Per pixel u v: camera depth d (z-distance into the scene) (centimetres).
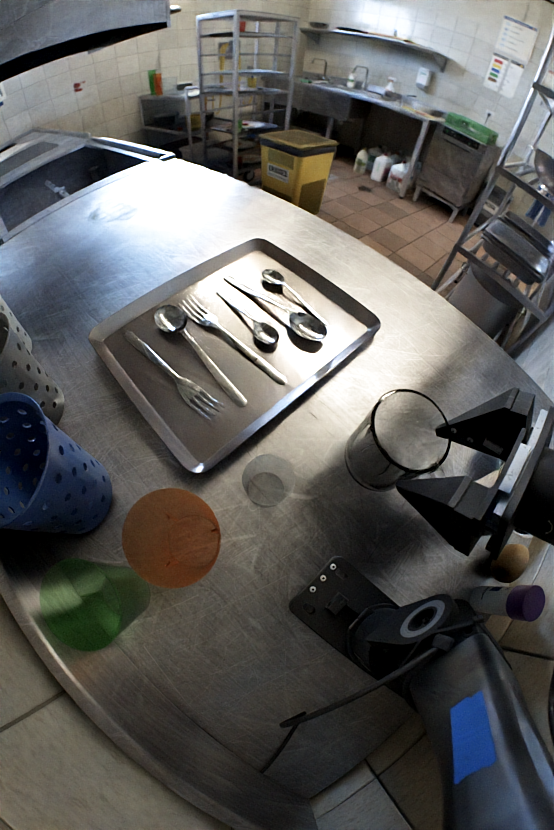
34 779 6.0
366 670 23.4
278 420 35.3
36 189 84.7
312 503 31.6
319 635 25.1
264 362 37.7
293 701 22.8
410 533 30.5
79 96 127.8
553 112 54.0
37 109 113.7
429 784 12.0
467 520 15.8
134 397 34.0
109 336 38.9
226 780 14.6
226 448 33.0
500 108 127.7
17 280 45.0
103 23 22.9
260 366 37.5
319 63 197.4
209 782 13.3
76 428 33.6
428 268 185.5
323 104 198.1
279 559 29.1
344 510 31.4
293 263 45.1
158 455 32.9
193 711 21.7
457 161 170.2
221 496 31.4
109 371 37.0
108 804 7.7
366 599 26.6
